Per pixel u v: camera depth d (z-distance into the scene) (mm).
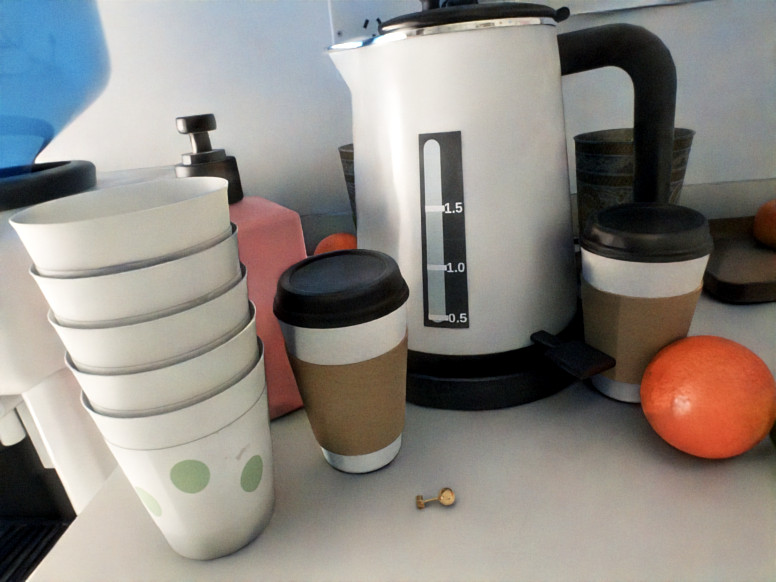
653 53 284
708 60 511
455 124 258
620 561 198
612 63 293
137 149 592
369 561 210
